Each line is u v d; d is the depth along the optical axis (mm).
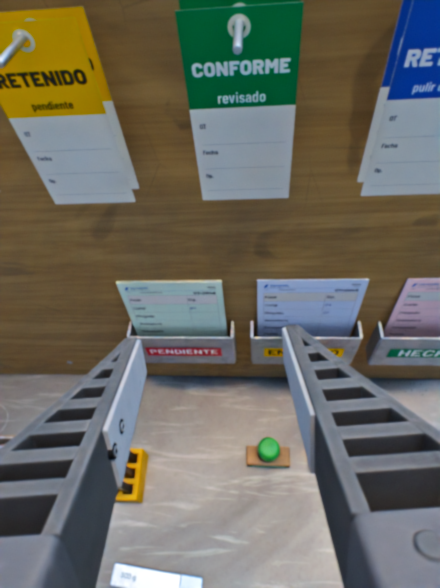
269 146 235
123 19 213
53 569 65
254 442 562
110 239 361
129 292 425
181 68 233
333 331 469
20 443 90
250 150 238
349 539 68
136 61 231
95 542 82
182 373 611
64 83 210
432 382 587
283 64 197
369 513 66
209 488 535
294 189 304
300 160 282
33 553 65
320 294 415
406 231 336
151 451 566
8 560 64
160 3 207
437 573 57
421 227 332
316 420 90
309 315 446
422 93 205
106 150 242
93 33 220
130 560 499
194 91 210
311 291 411
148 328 475
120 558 501
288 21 181
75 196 274
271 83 205
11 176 306
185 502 529
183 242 360
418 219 324
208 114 220
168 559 497
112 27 217
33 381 637
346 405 91
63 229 353
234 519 514
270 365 573
